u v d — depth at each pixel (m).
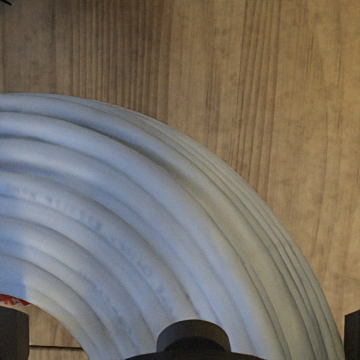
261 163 0.390
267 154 0.389
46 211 0.195
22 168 0.199
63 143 0.194
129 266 0.188
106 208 0.190
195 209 0.182
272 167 0.391
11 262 0.197
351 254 0.402
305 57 0.379
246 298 0.176
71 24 0.372
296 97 0.383
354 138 0.389
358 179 0.394
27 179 0.195
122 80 0.378
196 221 0.181
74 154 0.192
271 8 0.373
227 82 0.380
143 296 0.185
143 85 0.379
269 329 0.175
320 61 0.380
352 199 0.396
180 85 0.380
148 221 0.186
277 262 0.189
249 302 0.176
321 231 0.399
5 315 0.179
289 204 0.395
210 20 0.373
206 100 0.382
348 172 0.393
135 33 0.373
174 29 0.374
